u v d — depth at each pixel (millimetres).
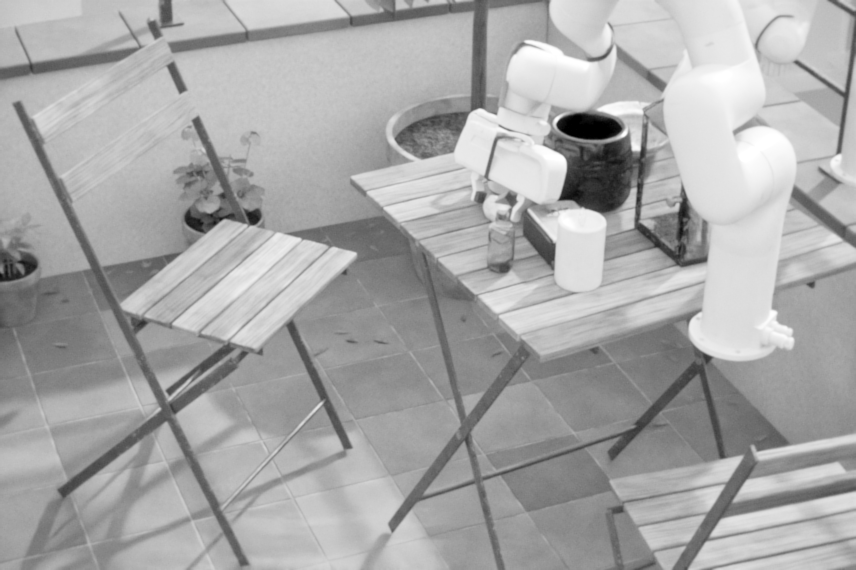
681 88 2064
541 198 2497
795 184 3108
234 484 3179
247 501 3134
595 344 2302
